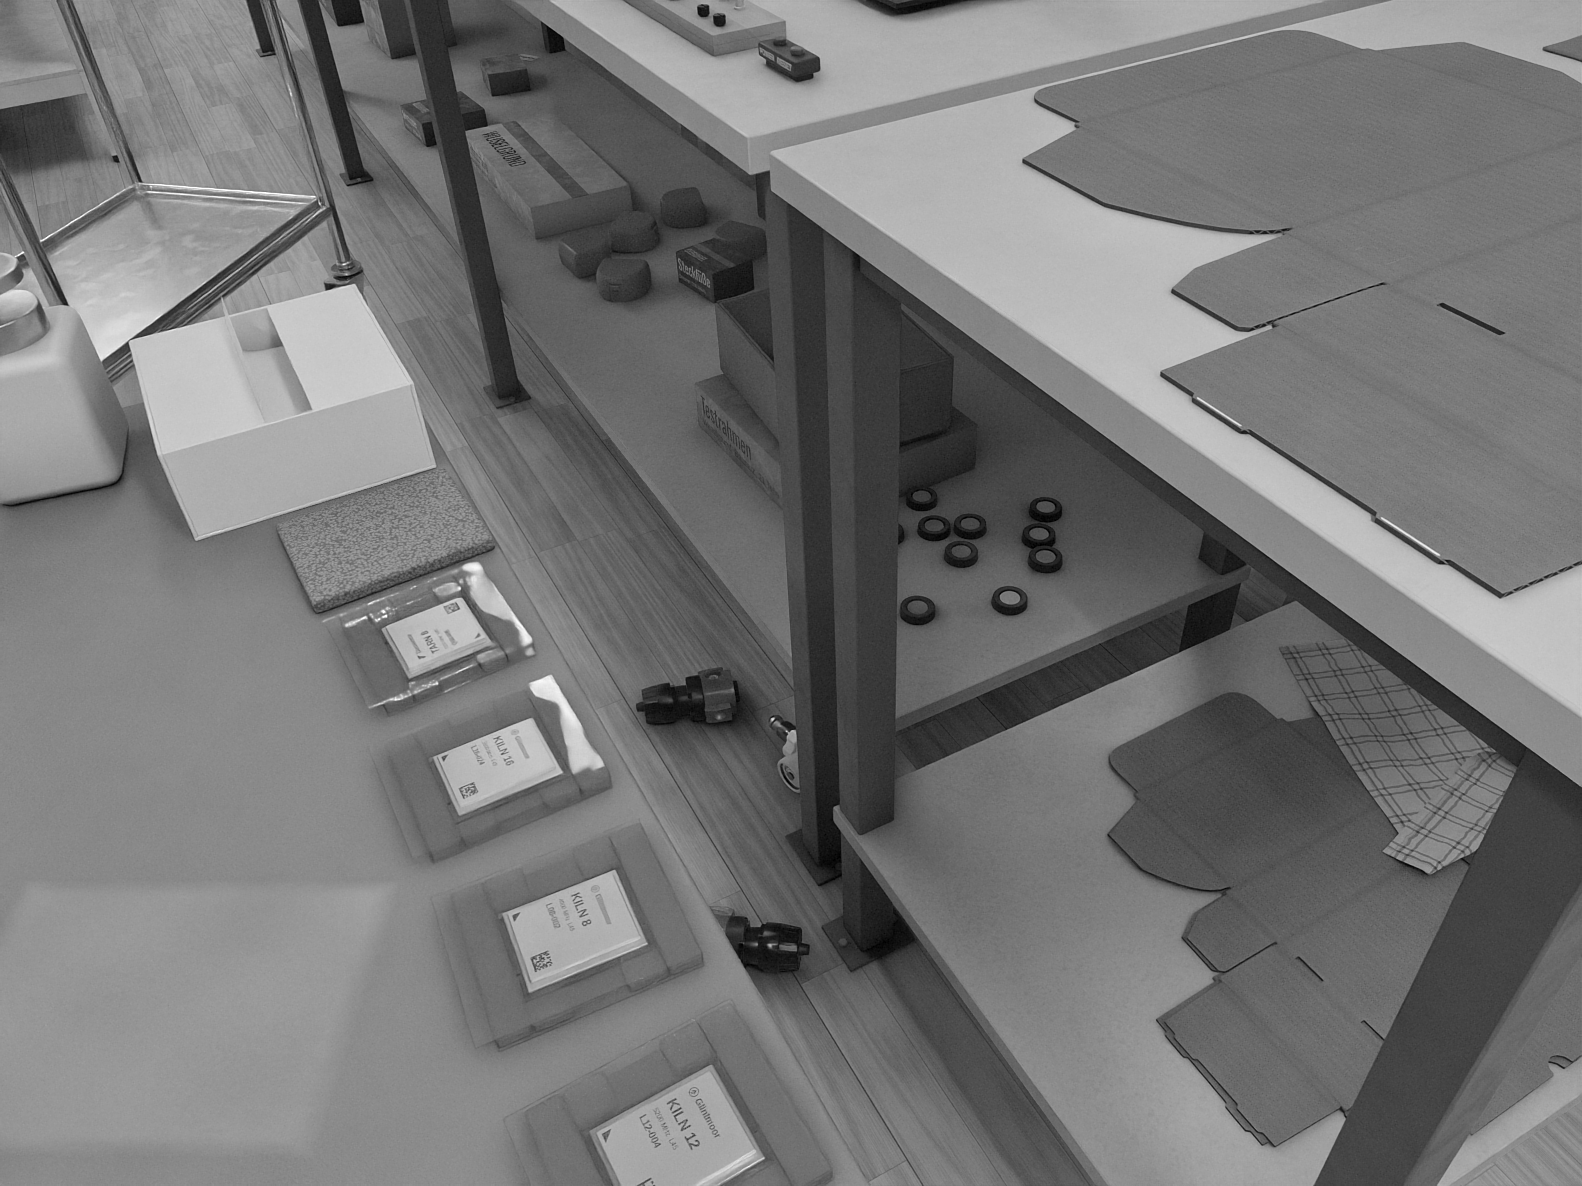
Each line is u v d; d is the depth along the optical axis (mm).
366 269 2662
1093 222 720
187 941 432
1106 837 1192
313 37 2821
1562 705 422
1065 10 1027
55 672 540
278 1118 381
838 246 835
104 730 512
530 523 1949
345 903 441
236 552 599
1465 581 469
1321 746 1260
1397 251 669
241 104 3500
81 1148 377
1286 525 510
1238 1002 1049
